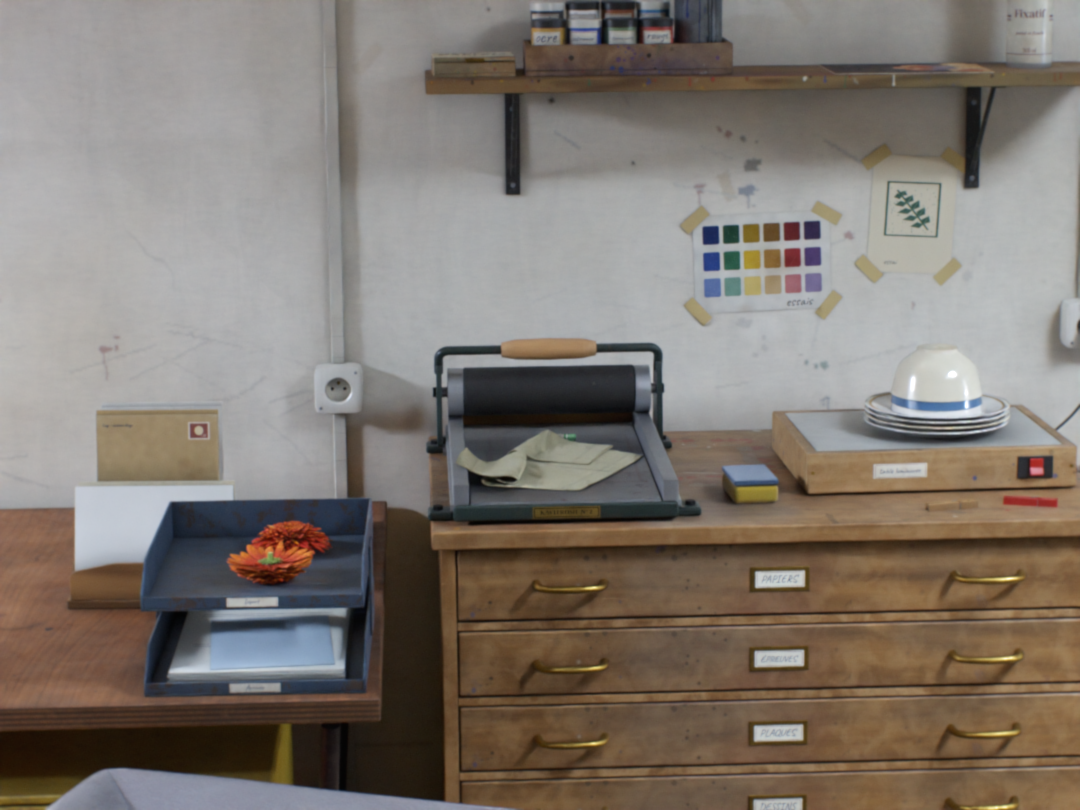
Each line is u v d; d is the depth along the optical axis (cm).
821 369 406.3
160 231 396.9
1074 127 400.6
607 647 352.9
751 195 400.3
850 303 404.4
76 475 403.9
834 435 373.8
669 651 353.4
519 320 402.4
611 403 389.4
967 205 402.2
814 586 352.6
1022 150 400.9
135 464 352.9
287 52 392.5
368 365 402.6
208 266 398.4
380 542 381.0
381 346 402.1
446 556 349.5
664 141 397.9
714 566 351.3
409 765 415.9
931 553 352.5
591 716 354.7
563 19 380.0
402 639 411.7
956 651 355.0
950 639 355.1
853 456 362.9
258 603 309.4
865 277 403.7
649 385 389.0
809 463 362.6
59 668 322.8
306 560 318.6
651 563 350.8
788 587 352.2
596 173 398.4
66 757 329.1
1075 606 355.2
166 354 400.8
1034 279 405.1
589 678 353.6
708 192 399.8
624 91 376.0
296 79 393.3
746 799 358.2
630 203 399.6
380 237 398.8
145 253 397.5
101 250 397.1
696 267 401.9
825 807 359.0
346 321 401.1
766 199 400.5
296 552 323.1
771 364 405.7
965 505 356.0
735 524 349.1
